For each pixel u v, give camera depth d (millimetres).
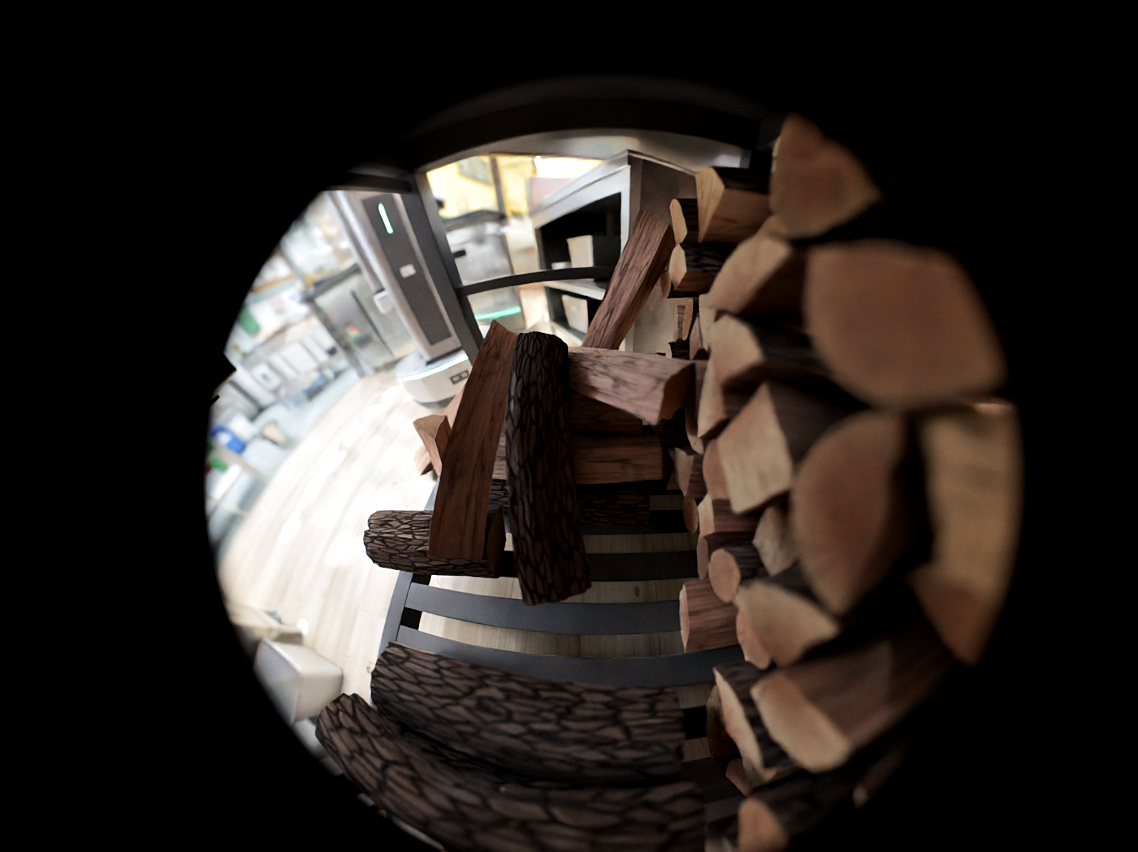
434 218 251
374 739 78
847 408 153
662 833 59
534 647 414
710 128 139
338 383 1466
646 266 332
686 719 226
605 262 740
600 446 384
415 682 149
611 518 405
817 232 59
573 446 398
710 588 283
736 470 182
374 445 806
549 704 164
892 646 70
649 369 277
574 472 356
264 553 396
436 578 487
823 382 137
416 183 168
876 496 59
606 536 583
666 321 714
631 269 344
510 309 1109
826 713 56
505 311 1115
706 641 272
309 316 1012
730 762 167
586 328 1015
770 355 119
